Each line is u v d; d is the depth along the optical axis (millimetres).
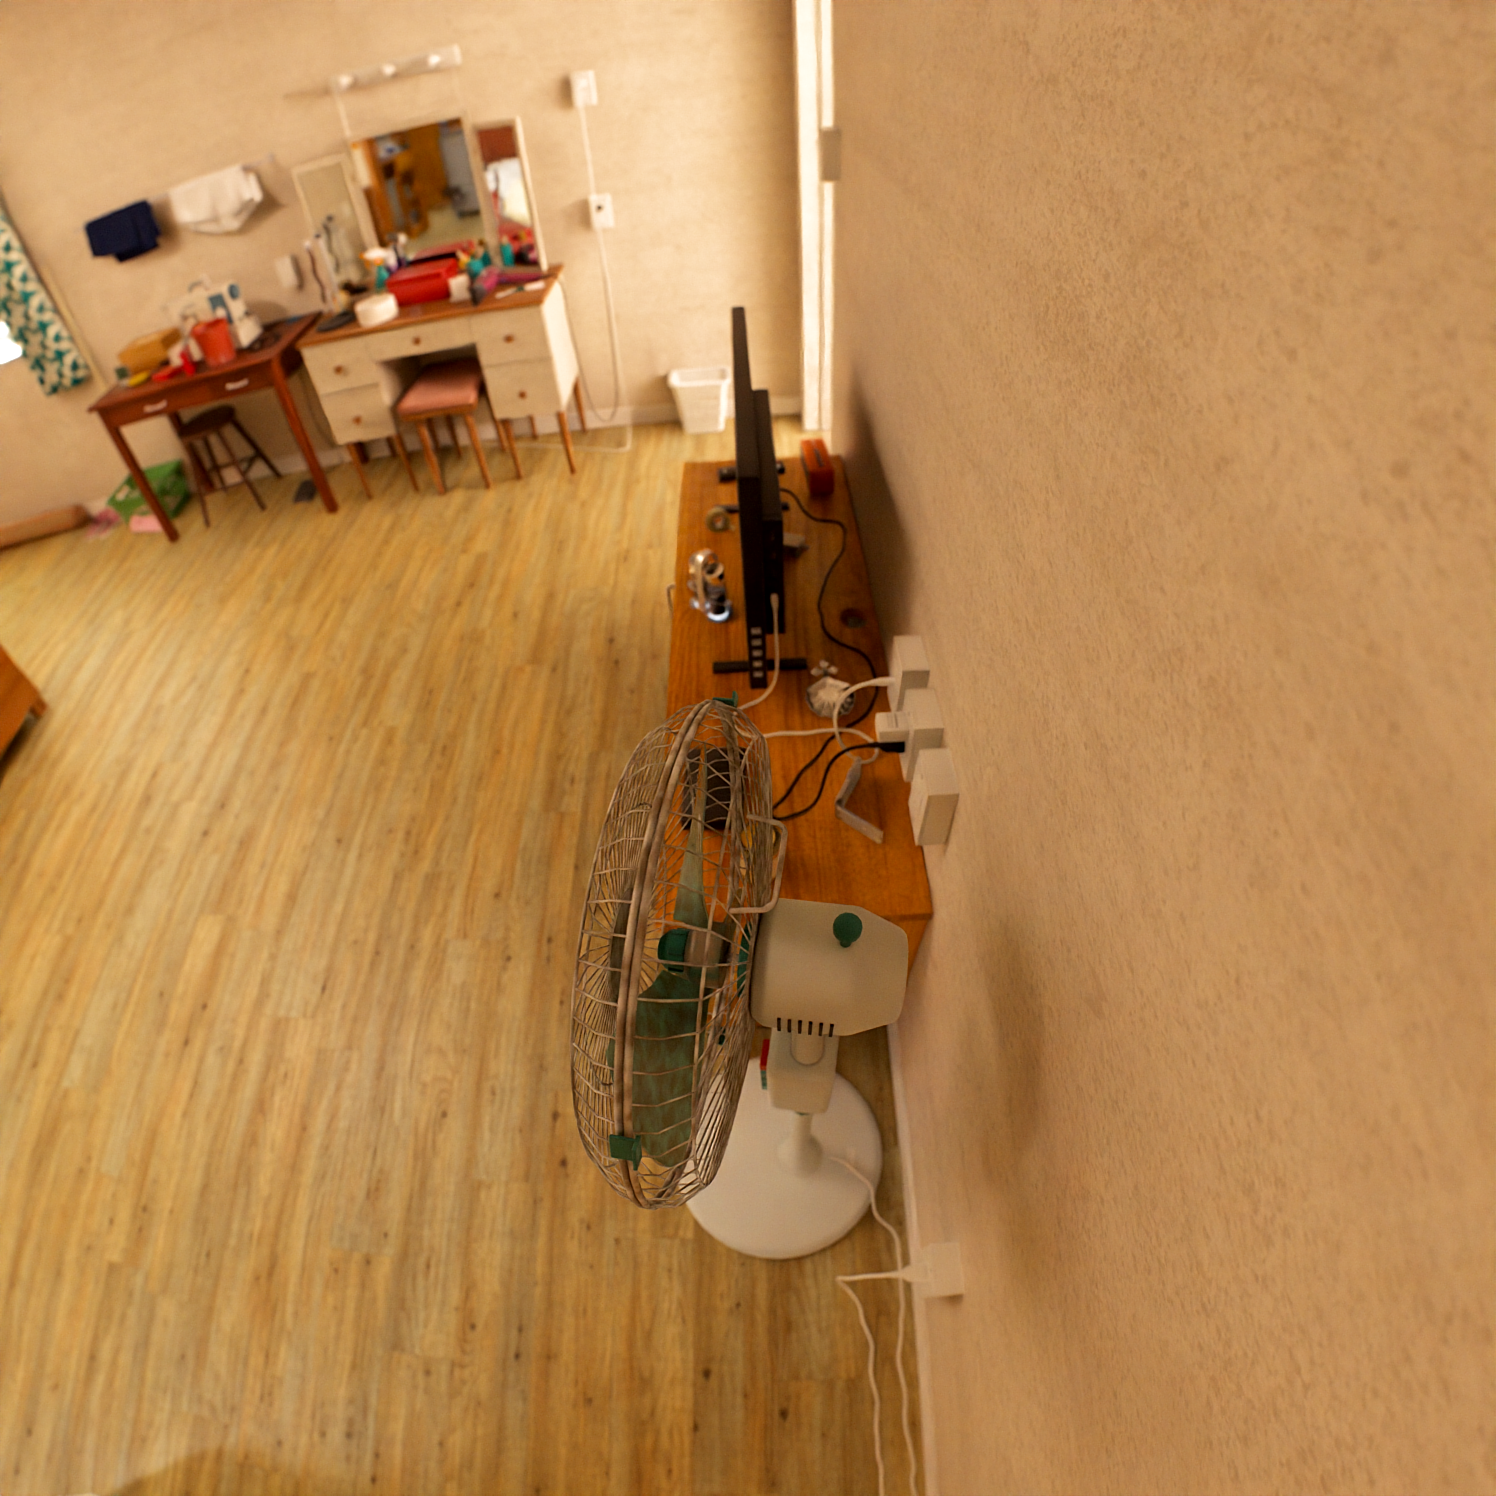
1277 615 314
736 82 2211
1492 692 191
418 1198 1384
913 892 1154
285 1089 1531
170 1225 1318
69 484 3271
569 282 2793
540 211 2560
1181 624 406
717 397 3218
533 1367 1177
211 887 1885
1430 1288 191
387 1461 1051
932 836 1038
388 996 1676
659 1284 1275
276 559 2874
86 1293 1199
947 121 699
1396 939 239
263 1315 1214
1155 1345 395
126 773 2180
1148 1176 438
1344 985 269
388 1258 1304
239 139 2181
